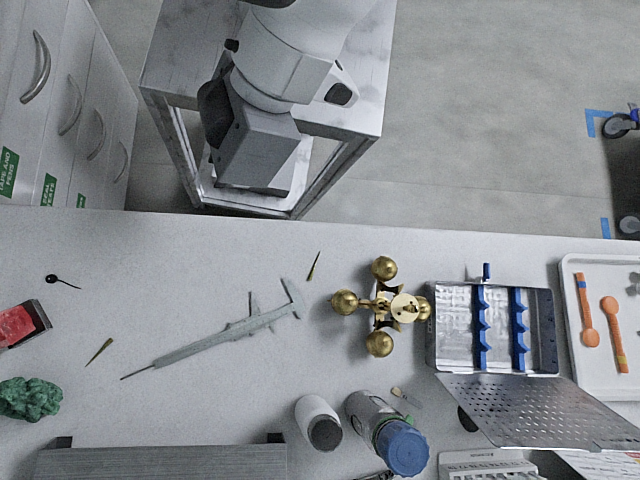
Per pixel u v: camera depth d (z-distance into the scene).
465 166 1.663
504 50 1.828
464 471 0.515
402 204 1.580
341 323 0.561
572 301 0.621
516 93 1.786
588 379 0.597
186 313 0.532
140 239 0.543
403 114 1.669
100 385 0.497
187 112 1.523
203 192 1.310
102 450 0.441
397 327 0.482
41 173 0.730
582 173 1.748
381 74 0.637
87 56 0.903
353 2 0.268
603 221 1.710
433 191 1.614
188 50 0.594
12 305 0.501
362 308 0.570
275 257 0.567
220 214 1.458
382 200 1.570
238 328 0.533
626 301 0.636
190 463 0.452
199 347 0.520
